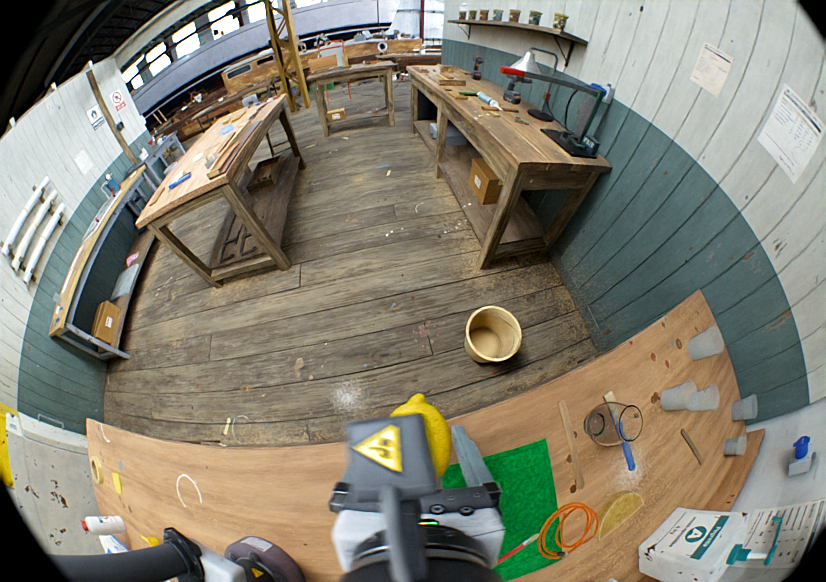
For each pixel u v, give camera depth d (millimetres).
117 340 907
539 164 821
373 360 1252
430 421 200
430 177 2125
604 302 1184
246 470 279
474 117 1021
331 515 261
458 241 1710
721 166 346
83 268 557
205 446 289
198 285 1448
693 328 442
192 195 757
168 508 160
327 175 2150
